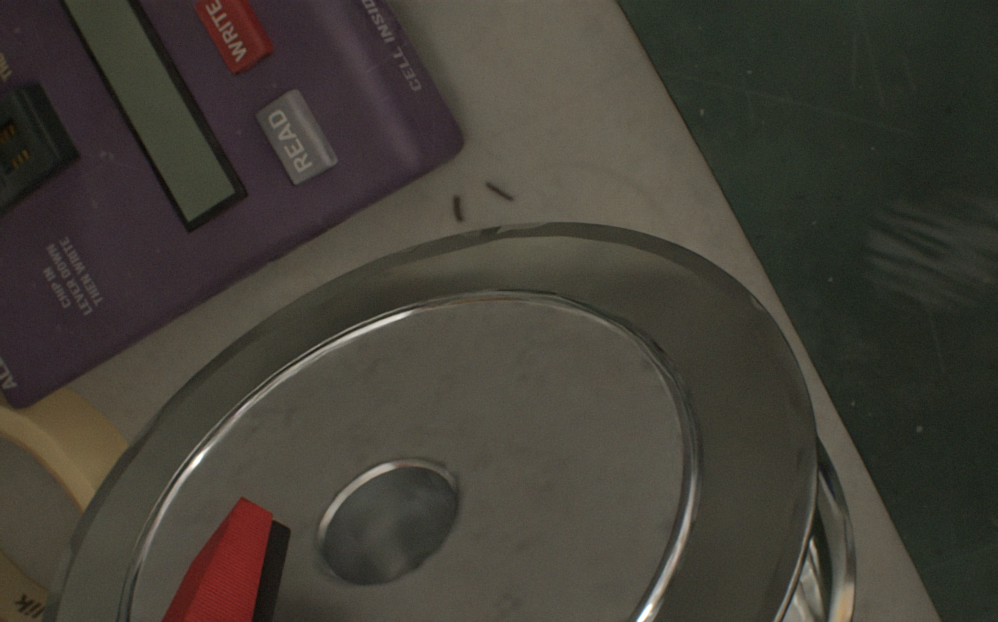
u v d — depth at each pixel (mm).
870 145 282
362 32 292
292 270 357
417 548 116
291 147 297
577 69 306
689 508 93
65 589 115
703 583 88
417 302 125
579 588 92
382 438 112
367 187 297
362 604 99
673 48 292
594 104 307
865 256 291
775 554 87
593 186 314
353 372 121
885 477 307
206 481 118
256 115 298
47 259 344
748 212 299
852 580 98
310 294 133
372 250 345
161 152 315
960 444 297
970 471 298
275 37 293
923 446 301
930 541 308
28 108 317
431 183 331
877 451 306
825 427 312
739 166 296
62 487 424
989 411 291
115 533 118
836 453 313
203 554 99
